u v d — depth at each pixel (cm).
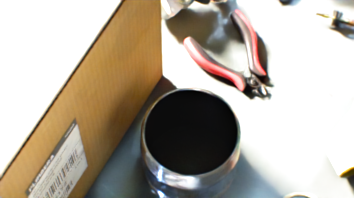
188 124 105.2
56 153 83.7
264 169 103.2
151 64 101.3
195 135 105.1
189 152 104.1
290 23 112.2
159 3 92.7
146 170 97.6
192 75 108.7
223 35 111.3
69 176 91.3
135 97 101.7
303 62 109.7
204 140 104.8
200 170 103.1
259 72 107.6
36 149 78.2
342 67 109.4
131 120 104.7
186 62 109.6
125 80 94.5
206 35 111.3
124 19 84.1
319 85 108.2
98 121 92.0
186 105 100.3
